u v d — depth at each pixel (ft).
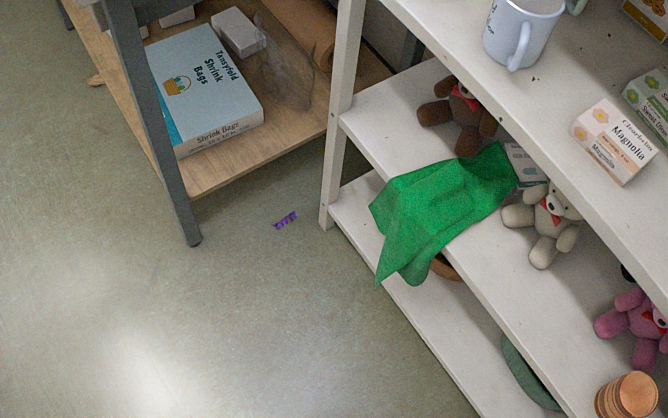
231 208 5.093
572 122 2.174
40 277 4.694
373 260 4.437
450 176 3.288
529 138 2.140
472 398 3.983
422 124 3.509
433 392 4.444
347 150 5.430
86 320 4.553
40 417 4.157
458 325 4.230
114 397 4.284
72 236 4.887
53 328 4.499
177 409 4.279
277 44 5.134
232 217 5.054
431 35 2.348
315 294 4.773
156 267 4.804
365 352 4.570
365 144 3.492
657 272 1.893
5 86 5.624
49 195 5.059
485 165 3.460
